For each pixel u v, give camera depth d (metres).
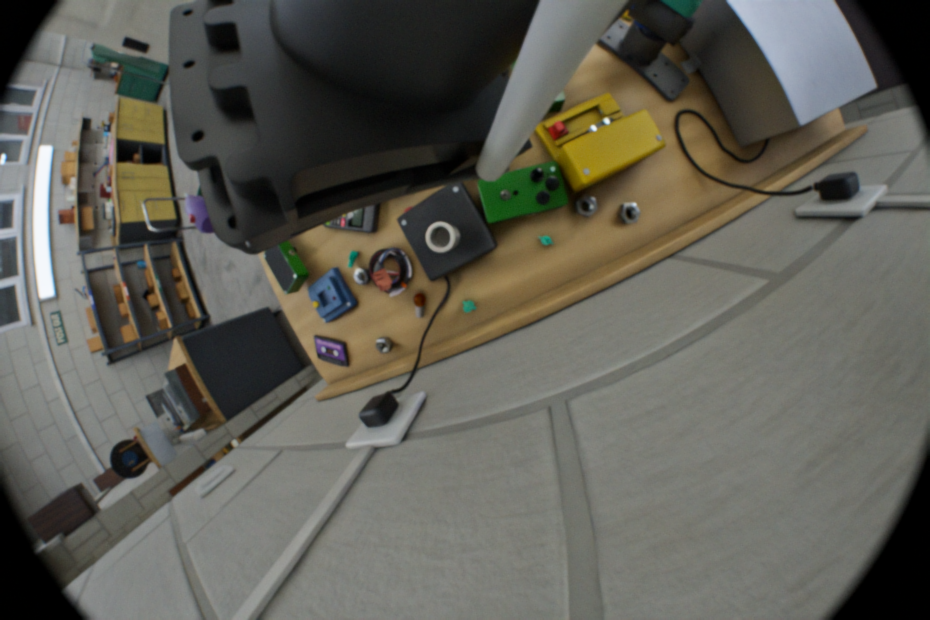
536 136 0.311
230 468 0.271
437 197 0.332
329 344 0.496
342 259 0.442
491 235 0.333
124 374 1.205
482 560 0.073
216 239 1.860
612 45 0.226
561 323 0.282
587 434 0.118
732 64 0.135
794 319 0.068
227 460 0.347
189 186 1.859
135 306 1.542
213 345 1.147
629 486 0.075
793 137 0.159
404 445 0.198
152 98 1.710
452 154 0.054
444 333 0.428
